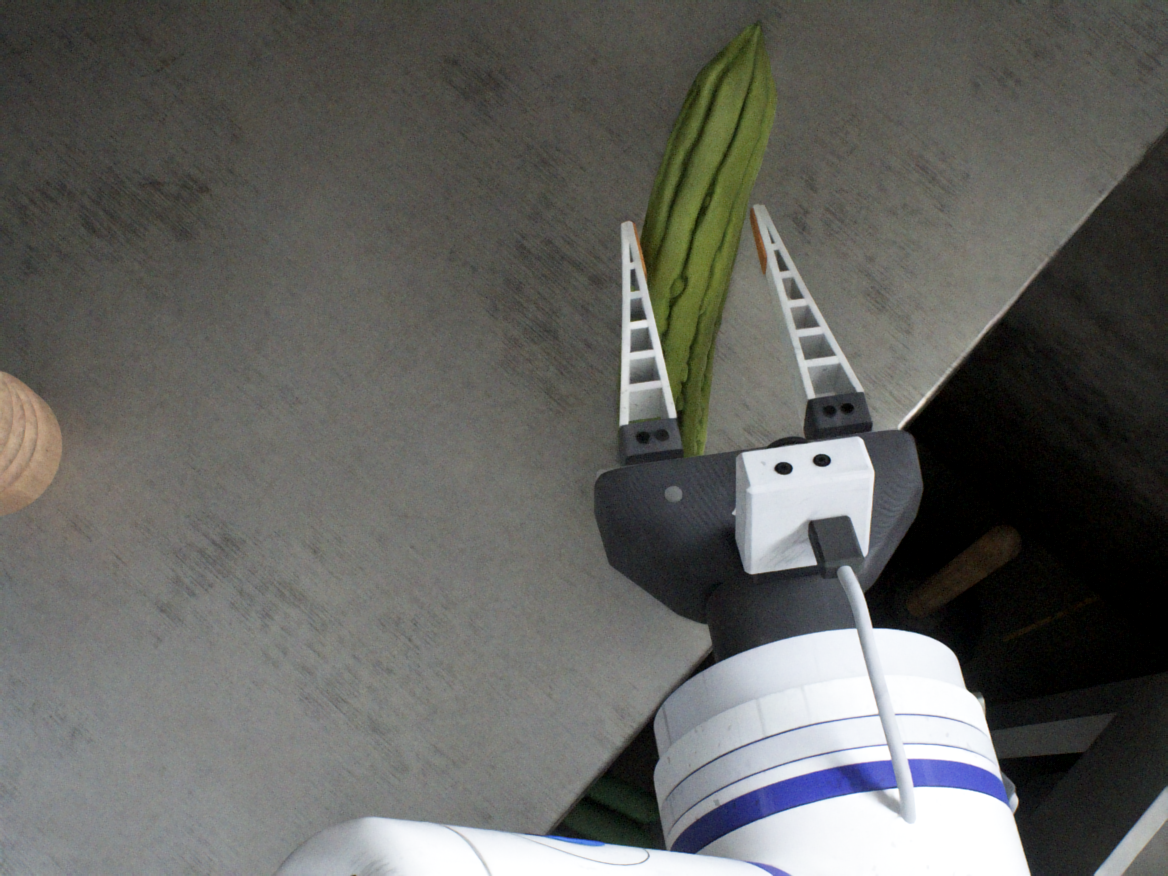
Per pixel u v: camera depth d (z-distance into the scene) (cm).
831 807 52.2
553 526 75.5
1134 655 164.4
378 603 74.9
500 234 77.8
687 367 69.4
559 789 73.5
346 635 74.6
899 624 154.4
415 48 79.4
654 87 79.0
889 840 51.6
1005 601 165.3
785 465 53.7
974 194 78.1
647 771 162.5
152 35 79.5
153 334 77.0
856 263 77.6
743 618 58.6
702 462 61.8
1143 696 106.3
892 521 60.8
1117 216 107.3
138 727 73.9
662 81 79.1
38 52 79.3
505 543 75.3
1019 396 141.2
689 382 69.6
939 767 53.3
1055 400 136.5
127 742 73.8
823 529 54.0
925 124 78.7
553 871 44.1
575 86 79.1
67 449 76.1
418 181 78.3
